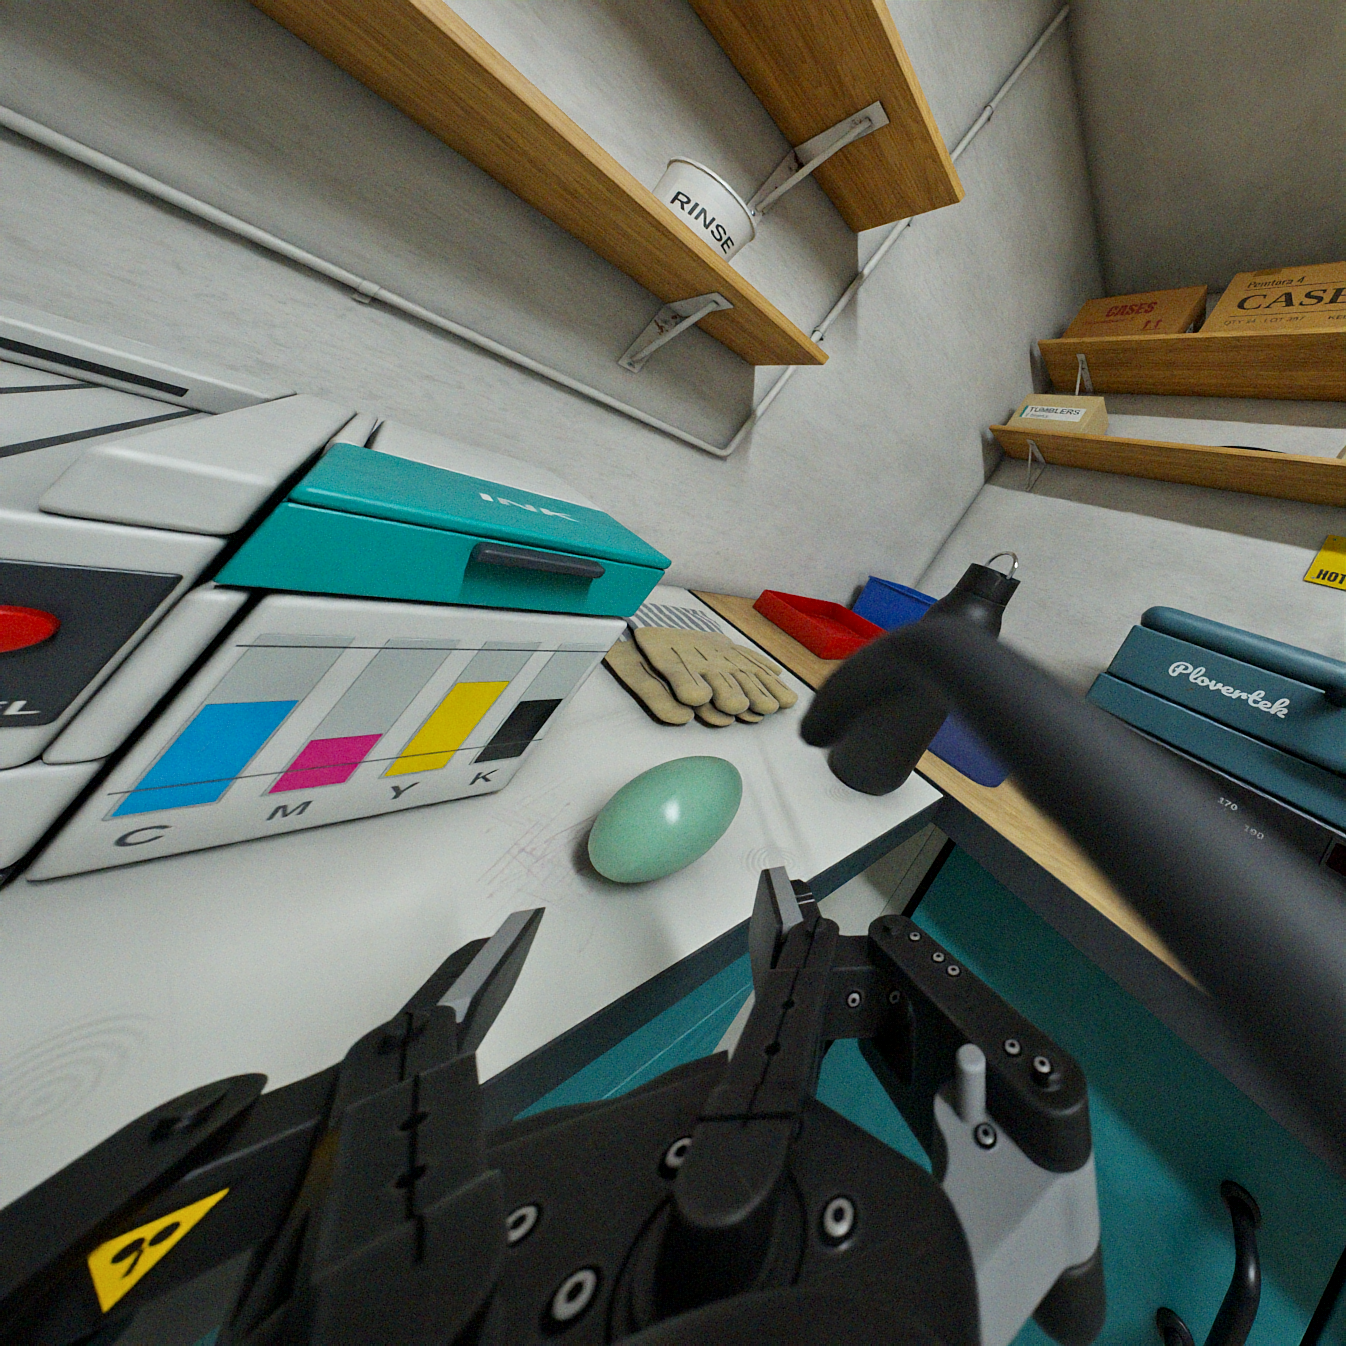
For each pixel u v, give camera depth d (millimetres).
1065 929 289
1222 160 876
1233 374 949
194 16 268
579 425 502
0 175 250
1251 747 339
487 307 410
